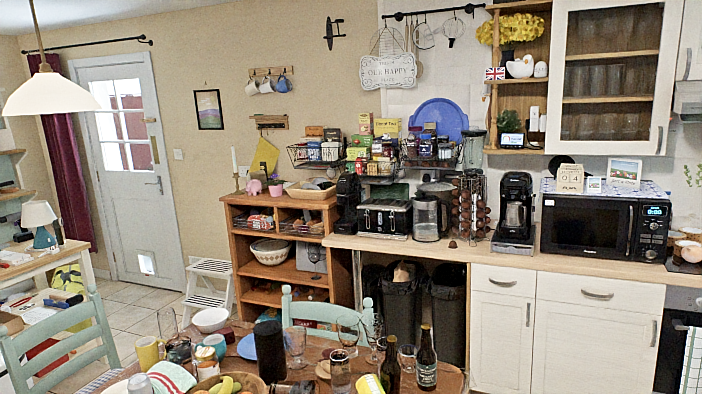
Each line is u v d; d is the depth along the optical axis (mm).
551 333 2076
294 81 2985
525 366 2164
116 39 3376
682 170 2216
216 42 3161
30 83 1494
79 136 4012
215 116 3320
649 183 2131
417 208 2284
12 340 1753
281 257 3002
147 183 3720
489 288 2139
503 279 2100
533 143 2339
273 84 3023
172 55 3350
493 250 2145
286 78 3004
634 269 1889
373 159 2701
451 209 2468
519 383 2199
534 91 2389
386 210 2351
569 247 2035
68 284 3459
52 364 2695
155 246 3989
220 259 3678
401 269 2543
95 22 3552
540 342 2103
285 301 1935
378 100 2778
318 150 2792
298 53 2921
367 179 2785
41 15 3141
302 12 2838
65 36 3765
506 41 2314
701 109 1745
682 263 1910
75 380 2815
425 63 2597
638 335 1922
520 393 2210
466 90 2541
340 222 2547
